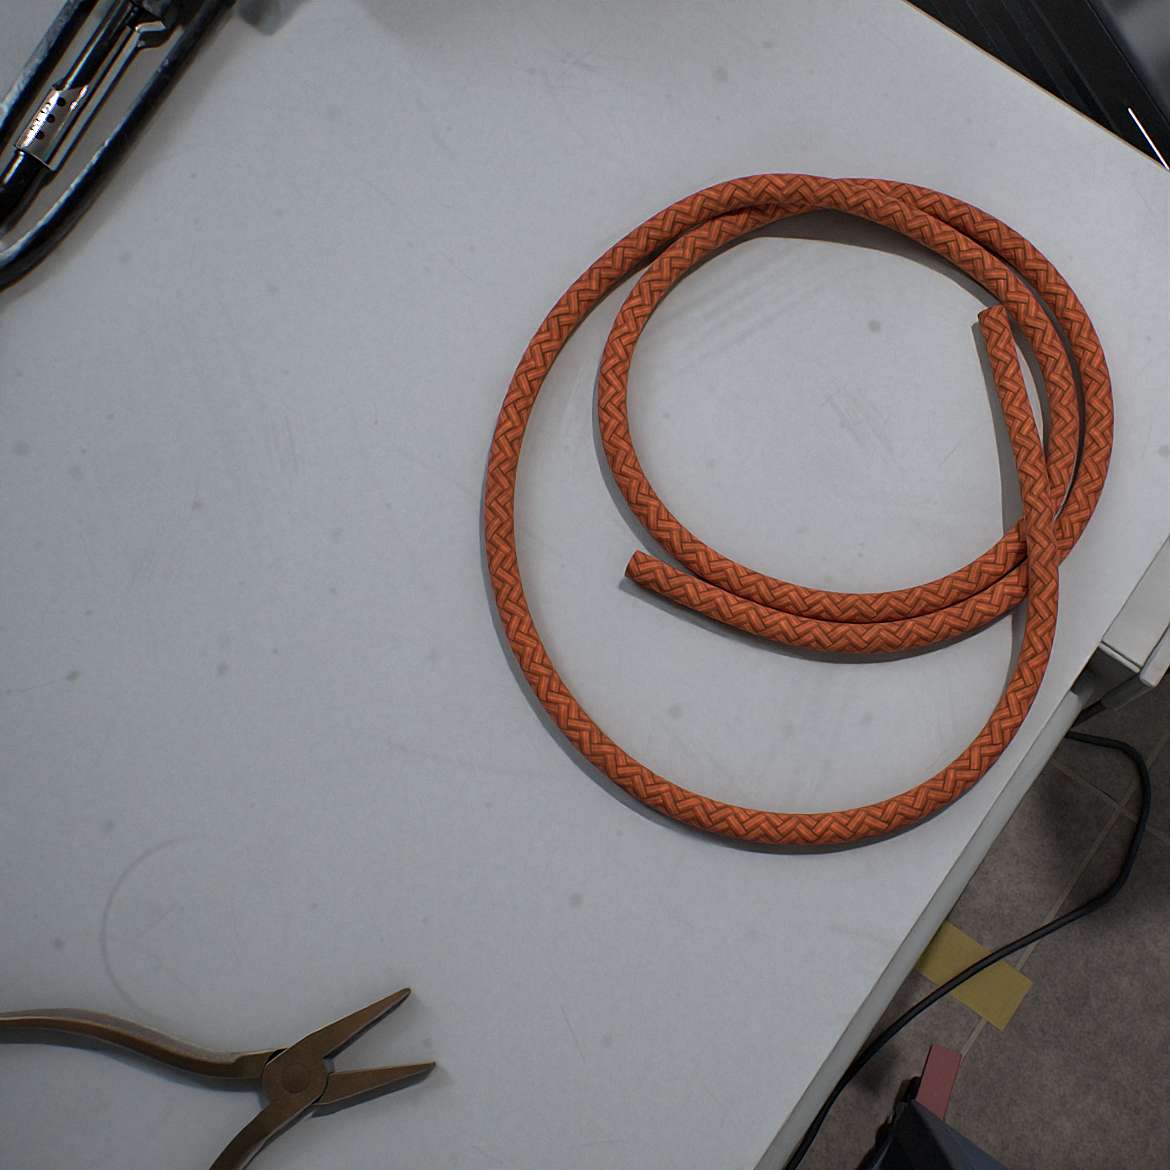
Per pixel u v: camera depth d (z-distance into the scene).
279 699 0.543
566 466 0.559
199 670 0.544
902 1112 1.103
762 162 0.582
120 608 0.548
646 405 0.564
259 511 0.555
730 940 0.530
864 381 0.567
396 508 0.556
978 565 0.545
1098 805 1.261
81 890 0.530
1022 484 0.544
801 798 0.539
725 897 0.533
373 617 0.548
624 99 0.586
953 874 0.669
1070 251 0.577
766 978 0.528
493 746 0.541
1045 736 0.680
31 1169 0.513
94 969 0.525
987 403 0.566
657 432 0.562
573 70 0.587
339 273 0.571
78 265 0.570
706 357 0.568
